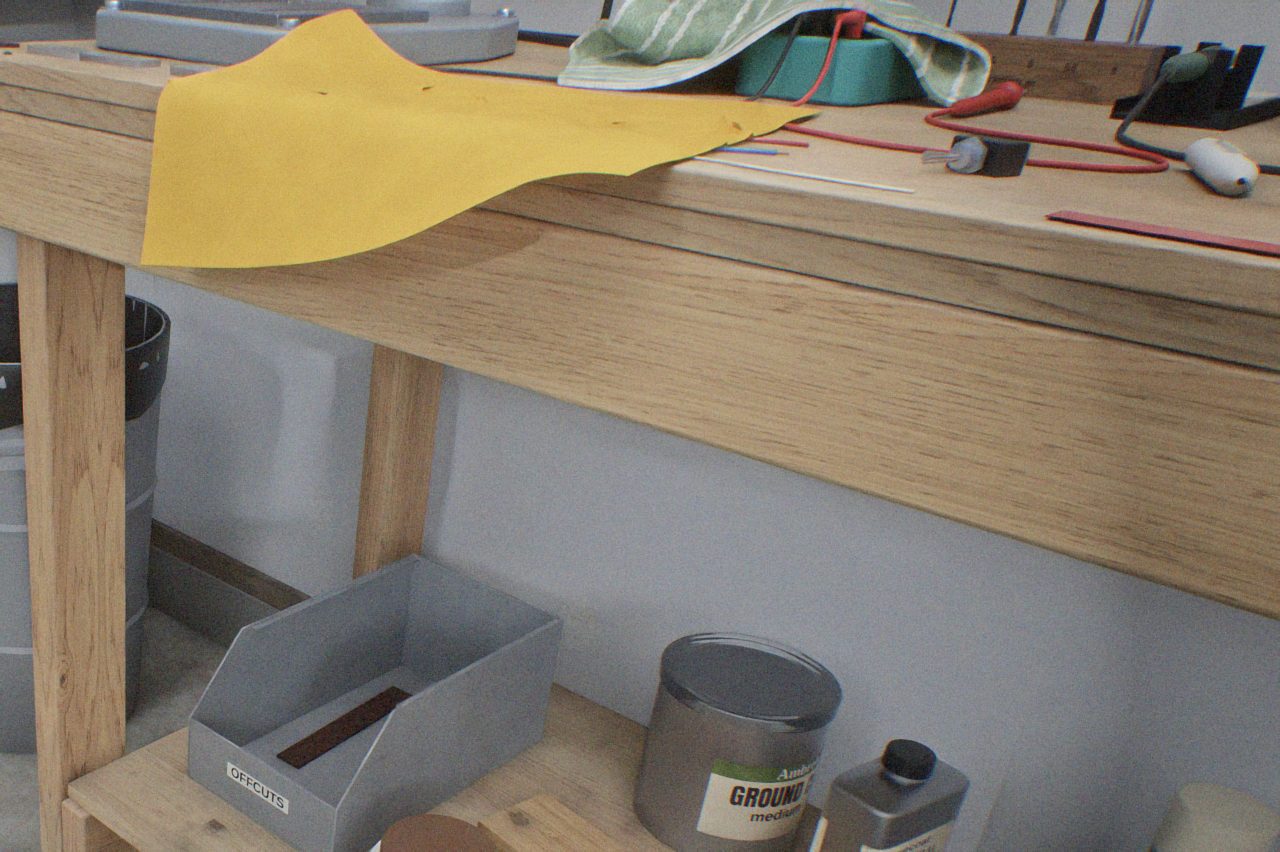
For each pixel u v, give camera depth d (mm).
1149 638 1065
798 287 564
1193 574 488
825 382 568
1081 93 896
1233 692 1033
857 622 1244
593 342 646
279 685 1353
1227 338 458
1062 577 1099
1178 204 540
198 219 778
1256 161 664
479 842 1099
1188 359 469
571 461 1429
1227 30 913
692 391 615
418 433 1486
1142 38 950
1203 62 773
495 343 690
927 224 517
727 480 1299
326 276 765
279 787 1196
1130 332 479
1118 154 670
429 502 1601
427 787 1245
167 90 795
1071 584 1095
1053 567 1101
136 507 1606
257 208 744
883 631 1228
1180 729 1069
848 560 1232
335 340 1635
